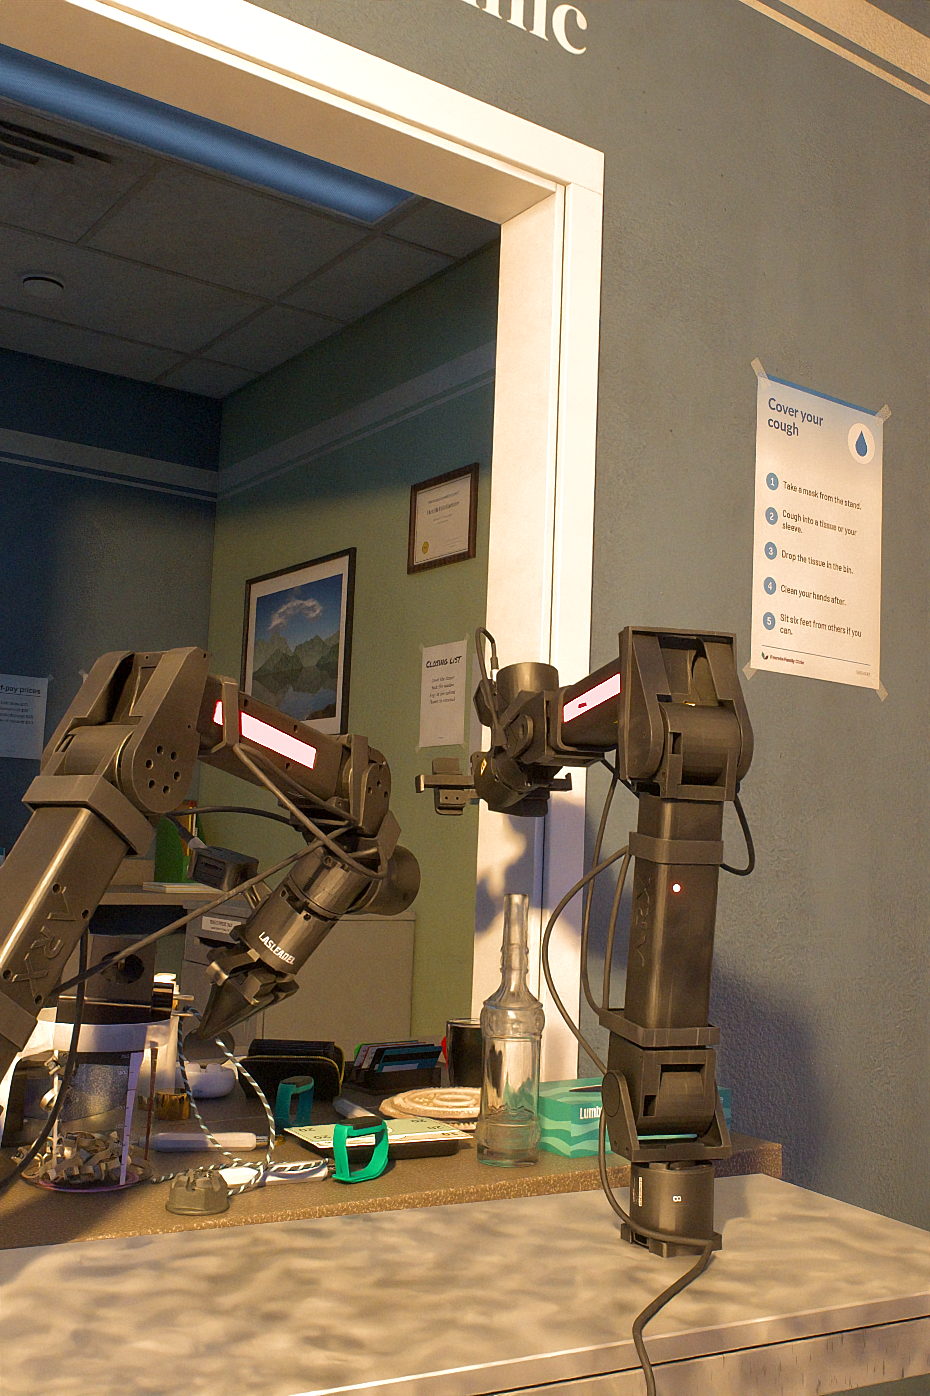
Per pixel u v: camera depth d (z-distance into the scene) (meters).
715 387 1.903
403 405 4.022
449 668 3.688
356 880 1.088
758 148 1.988
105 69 1.513
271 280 3.994
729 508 1.903
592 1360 0.779
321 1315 0.814
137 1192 1.111
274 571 4.588
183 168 3.339
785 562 1.960
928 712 2.130
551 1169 1.246
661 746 0.987
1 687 4.578
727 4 1.970
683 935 0.999
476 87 1.693
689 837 0.999
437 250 3.753
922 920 2.087
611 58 1.830
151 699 0.897
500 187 1.749
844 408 2.060
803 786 1.952
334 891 1.086
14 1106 1.290
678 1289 0.880
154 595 4.917
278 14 1.535
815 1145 1.917
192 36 1.465
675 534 1.839
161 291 4.109
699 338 1.891
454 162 1.690
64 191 3.512
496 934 1.712
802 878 1.938
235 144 3.227
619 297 1.809
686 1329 0.814
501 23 1.723
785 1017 1.899
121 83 1.540
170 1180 1.154
